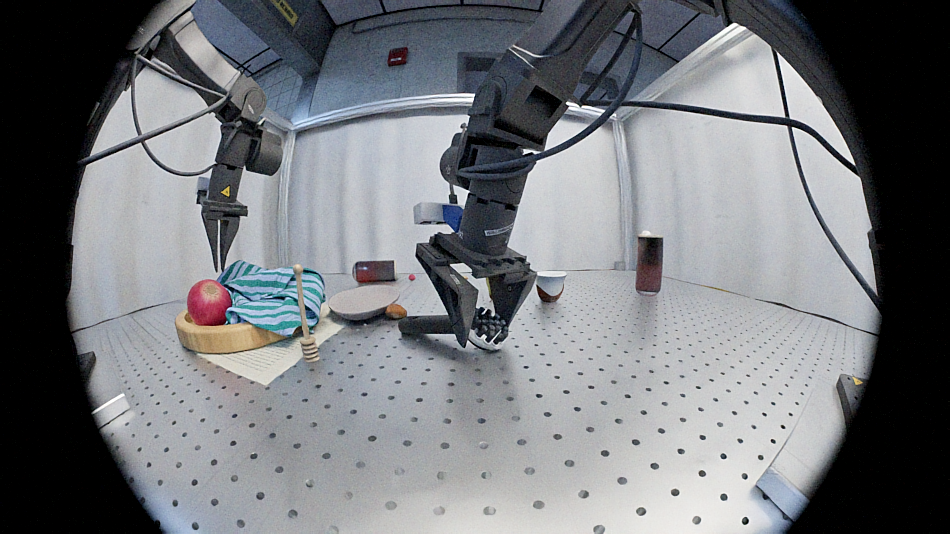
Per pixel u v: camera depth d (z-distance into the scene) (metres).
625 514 0.052
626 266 0.885
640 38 0.096
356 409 0.147
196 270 0.391
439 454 0.113
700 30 0.592
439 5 1.039
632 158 0.833
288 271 0.283
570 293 0.535
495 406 0.163
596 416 0.136
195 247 0.386
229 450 0.059
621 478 0.077
